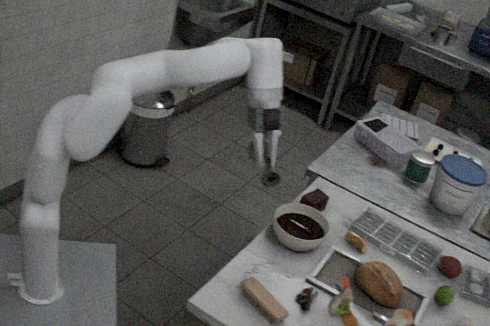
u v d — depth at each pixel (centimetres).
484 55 359.4
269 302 126.9
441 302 139.1
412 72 430.8
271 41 117.9
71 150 110.0
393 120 237.1
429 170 196.0
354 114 396.5
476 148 232.7
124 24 292.9
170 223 281.8
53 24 247.3
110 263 155.0
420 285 148.1
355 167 198.4
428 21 400.9
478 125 413.0
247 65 113.1
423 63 354.1
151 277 245.1
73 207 274.2
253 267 142.4
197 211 295.5
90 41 274.6
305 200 167.0
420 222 175.8
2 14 218.7
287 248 152.0
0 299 132.2
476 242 171.3
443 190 182.1
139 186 302.9
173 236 273.5
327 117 427.3
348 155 204.9
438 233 172.1
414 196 189.1
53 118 118.5
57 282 138.8
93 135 109.4
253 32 431.9
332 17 393.9
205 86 400.0
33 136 264.1
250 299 131.5
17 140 255.1
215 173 330.5
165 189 306.0
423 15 400.1
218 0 345.6
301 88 415.7
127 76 113.0
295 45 430.2
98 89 107.5
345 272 147.4
